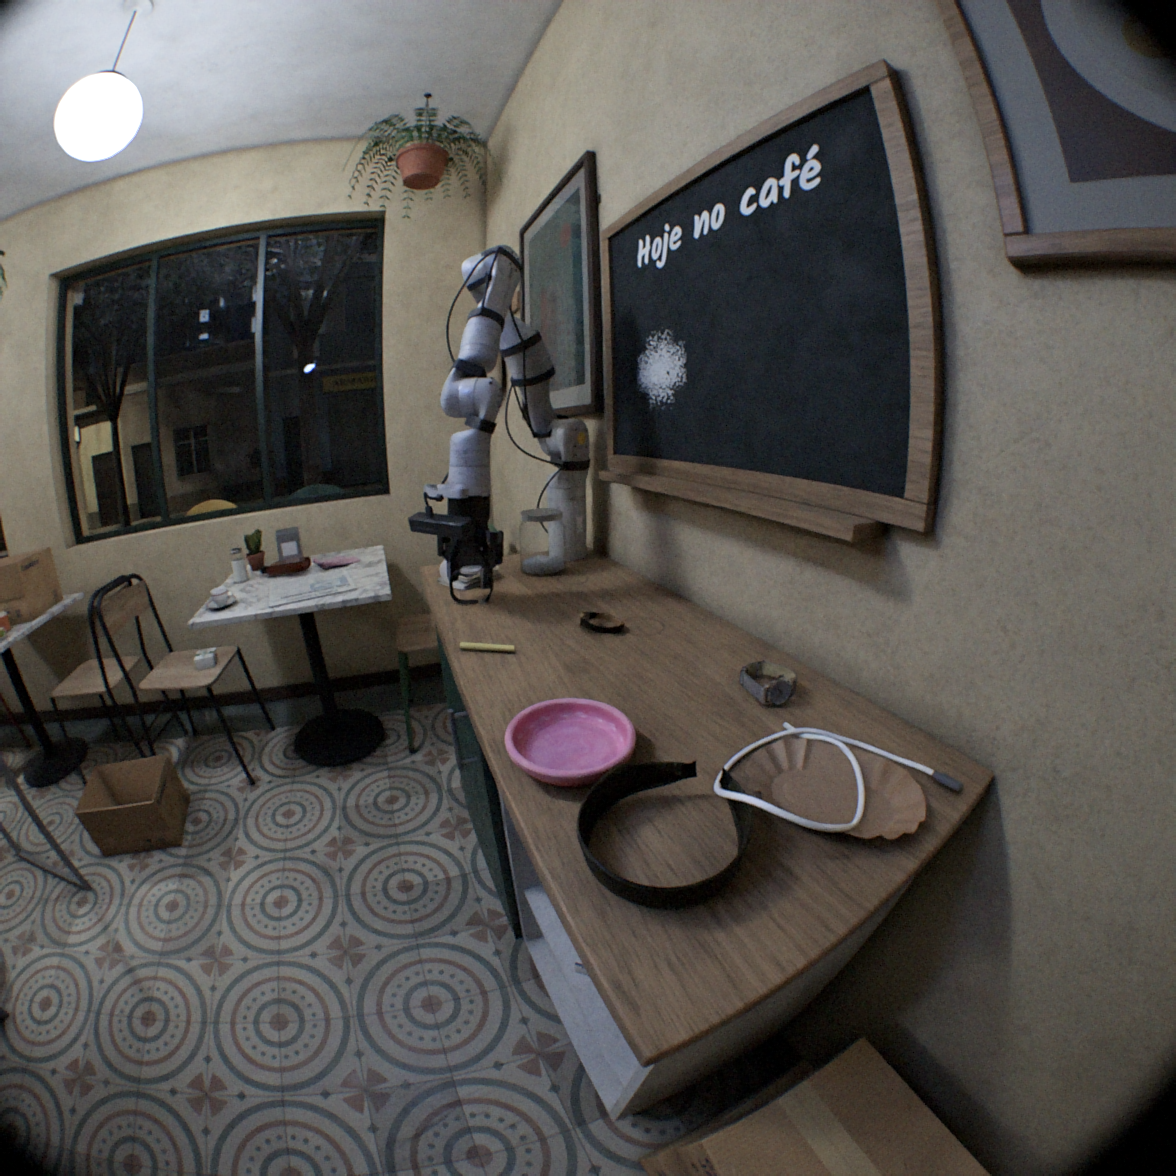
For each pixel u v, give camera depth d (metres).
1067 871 0.203
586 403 1.080
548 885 0.287
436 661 2.305
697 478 0.721
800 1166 0.173
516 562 1.085
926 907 0.358
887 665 0.450
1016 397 0.263
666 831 0.329
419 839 1.277
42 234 0.834
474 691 0.547
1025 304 0.225
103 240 1.032
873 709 0.453
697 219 0.583
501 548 0.782
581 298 1.009
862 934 0.369
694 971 0.206
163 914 0.768
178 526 1.655
